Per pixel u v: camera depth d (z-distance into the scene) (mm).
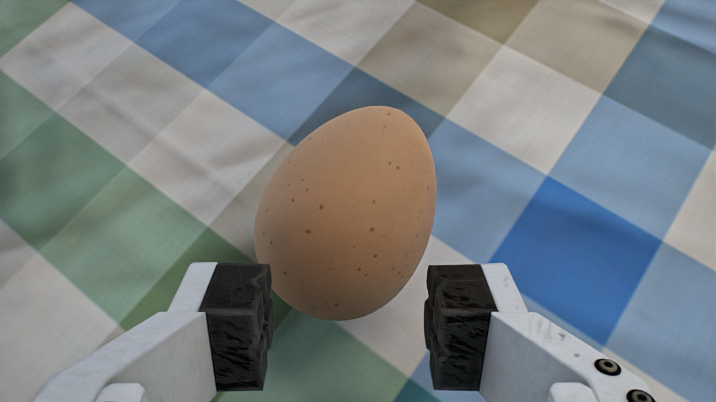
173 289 156
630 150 168
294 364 145
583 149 169
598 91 178
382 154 121
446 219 161
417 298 151
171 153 176
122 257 161
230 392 143
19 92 191
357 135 122
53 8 208
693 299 147
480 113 177
